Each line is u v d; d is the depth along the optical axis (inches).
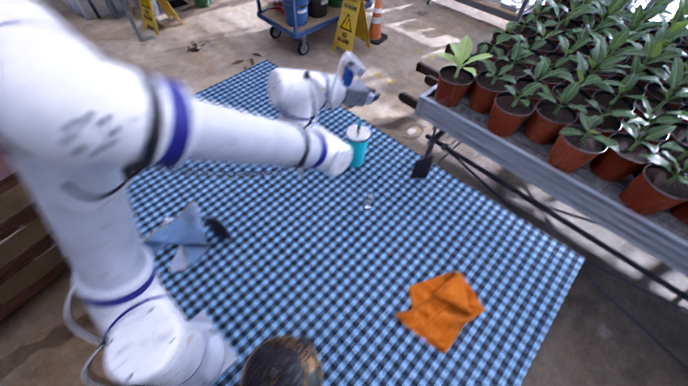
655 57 63.30
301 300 39.22
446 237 45.01
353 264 42.26
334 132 58.08
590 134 54.39
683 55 65.14
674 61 54.65
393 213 47.37
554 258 43.29
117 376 23.88
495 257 43.23
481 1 148.72
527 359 35.60
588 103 59.85
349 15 124.57
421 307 38.19
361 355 35.57
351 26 126.08
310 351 29.73
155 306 27.23
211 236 44.48
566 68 67.09
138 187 49.56
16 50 11.25
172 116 14.94
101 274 24.01
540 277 41.58
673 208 50.96
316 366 28.91
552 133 57.60
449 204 48.56
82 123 11.86
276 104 30.63
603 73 66.14
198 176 51.13
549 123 56.04
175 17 148.28
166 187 49.66
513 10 142.12
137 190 49.20
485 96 62.34
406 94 79.52
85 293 25.05
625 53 62.65
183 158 16.56
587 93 60.75
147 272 27.64
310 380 27.84
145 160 14.69
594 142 53.17
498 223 46.60
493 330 37.43
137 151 14.31
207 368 31.78
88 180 18.76
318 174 51.82
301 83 30.05
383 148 55.75
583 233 60.16
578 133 52.02
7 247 57.52
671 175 48.93
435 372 34.66
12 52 11.18
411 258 42.93
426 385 33.90
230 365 34.19
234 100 63.37
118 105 12.85
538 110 58.23
